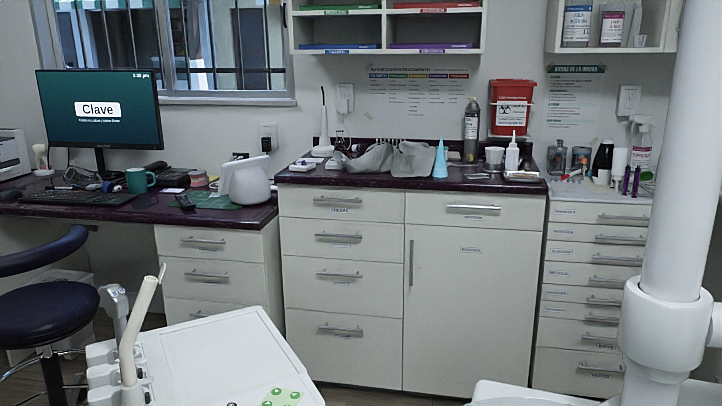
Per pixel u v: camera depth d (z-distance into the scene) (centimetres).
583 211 172.2
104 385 64.3
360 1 209.6
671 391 60.9
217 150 241.6
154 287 52.1
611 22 172.8
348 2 210.6
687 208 54.6
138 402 54.4
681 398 68.9
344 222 185.9
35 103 253.0
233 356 68.3
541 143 212.8
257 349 69.8
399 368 199.1
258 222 181.4
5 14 242.3
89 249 269.2
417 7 181.0
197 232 189.0
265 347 70.2
